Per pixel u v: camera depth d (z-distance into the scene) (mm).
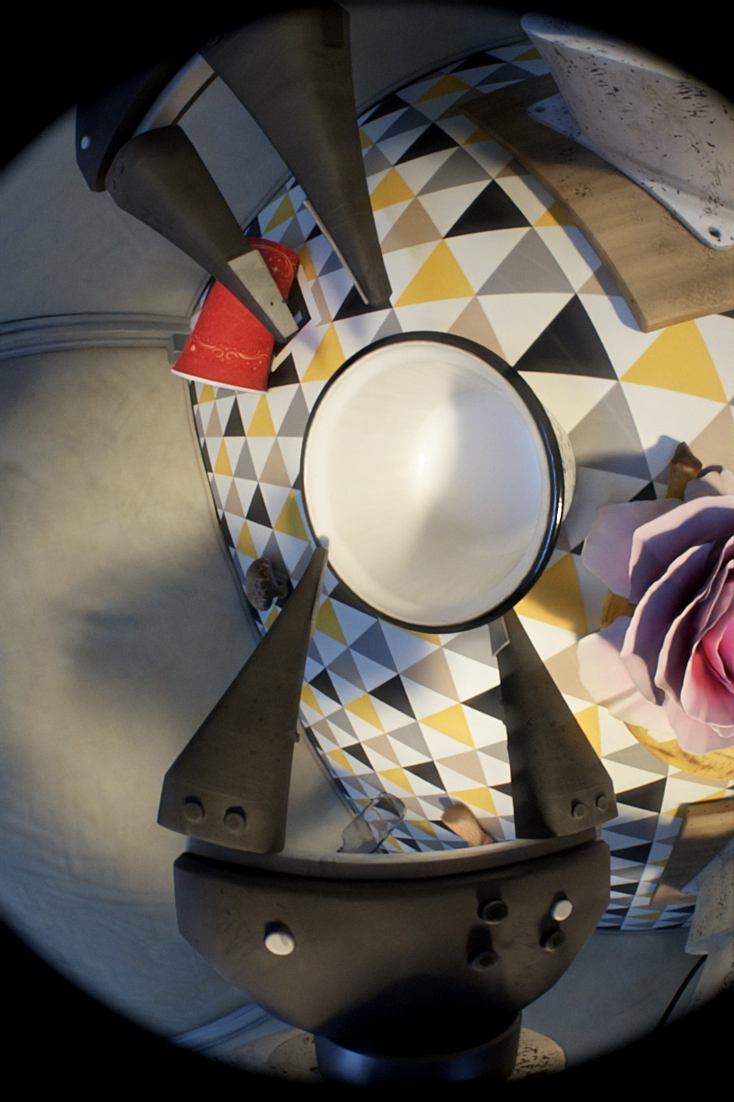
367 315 168
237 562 334
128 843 154
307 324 195
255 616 342
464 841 250
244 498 292
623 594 98
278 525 268
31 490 174
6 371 134
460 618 95
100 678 203
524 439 136
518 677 93
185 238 52
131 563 256
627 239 74
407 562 137
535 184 90
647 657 79
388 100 91
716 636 60
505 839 216
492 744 197
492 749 198
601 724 148
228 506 316
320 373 200
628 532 100
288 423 229
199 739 56
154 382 289
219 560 331
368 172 131
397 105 92
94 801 149
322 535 121
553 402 128
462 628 93
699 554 72
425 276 141
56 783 127
